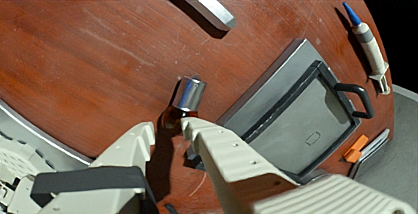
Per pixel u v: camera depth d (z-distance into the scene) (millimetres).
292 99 118
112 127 119
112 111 114
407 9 507
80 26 84
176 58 108
